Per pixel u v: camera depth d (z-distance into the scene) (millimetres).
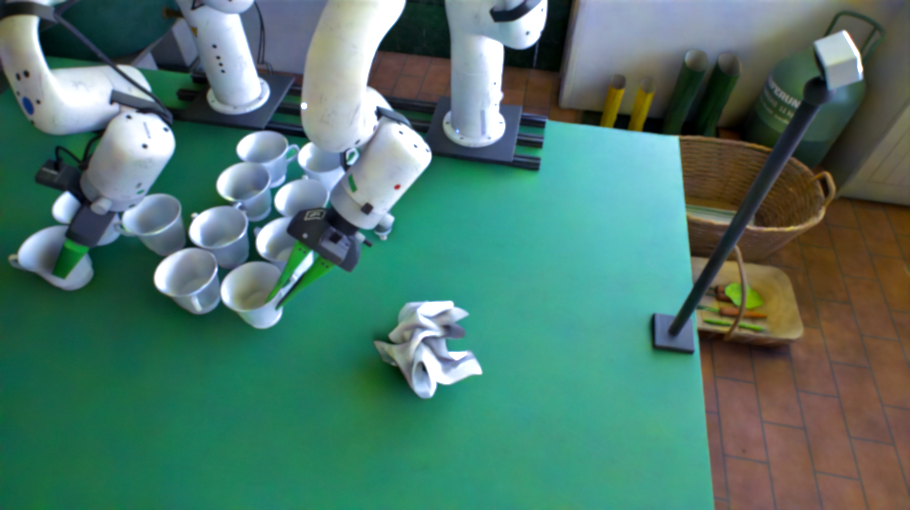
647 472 750
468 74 1010
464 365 818
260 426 780
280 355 849
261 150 1071
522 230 1016
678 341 864
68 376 821
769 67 2131
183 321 883
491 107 1076
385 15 645
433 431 780
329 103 637
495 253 982
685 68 2046
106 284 924
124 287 921
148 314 890
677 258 982
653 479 745
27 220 1009
